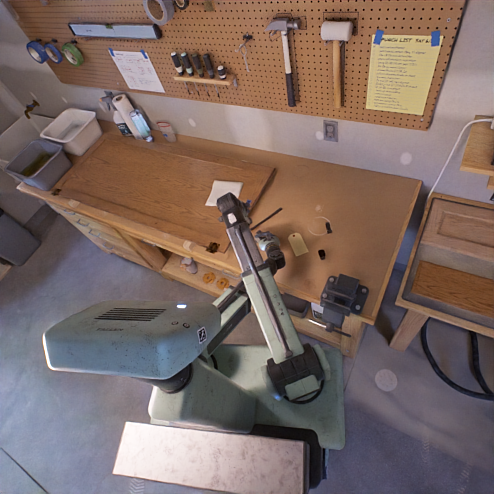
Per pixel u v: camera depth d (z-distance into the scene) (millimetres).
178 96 1759
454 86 1112
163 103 1906
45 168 1972
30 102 2691
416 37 1022
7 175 2921
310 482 829
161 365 363
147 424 740
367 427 1800
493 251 1295
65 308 2671
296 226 1516
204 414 581
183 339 382
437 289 1264
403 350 1927
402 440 1735
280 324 868
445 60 1039
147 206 1721
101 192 1863
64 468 2017
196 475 666
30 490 1991
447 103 1169
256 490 631
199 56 1472
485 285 1233
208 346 962
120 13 1476
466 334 1942
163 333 370
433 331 1990
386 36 1058
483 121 1130
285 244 1477
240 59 1386
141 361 366
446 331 1974
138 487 1877
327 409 915
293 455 649
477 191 1417
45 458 2073
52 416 2210
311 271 1378
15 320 2715
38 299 2782
